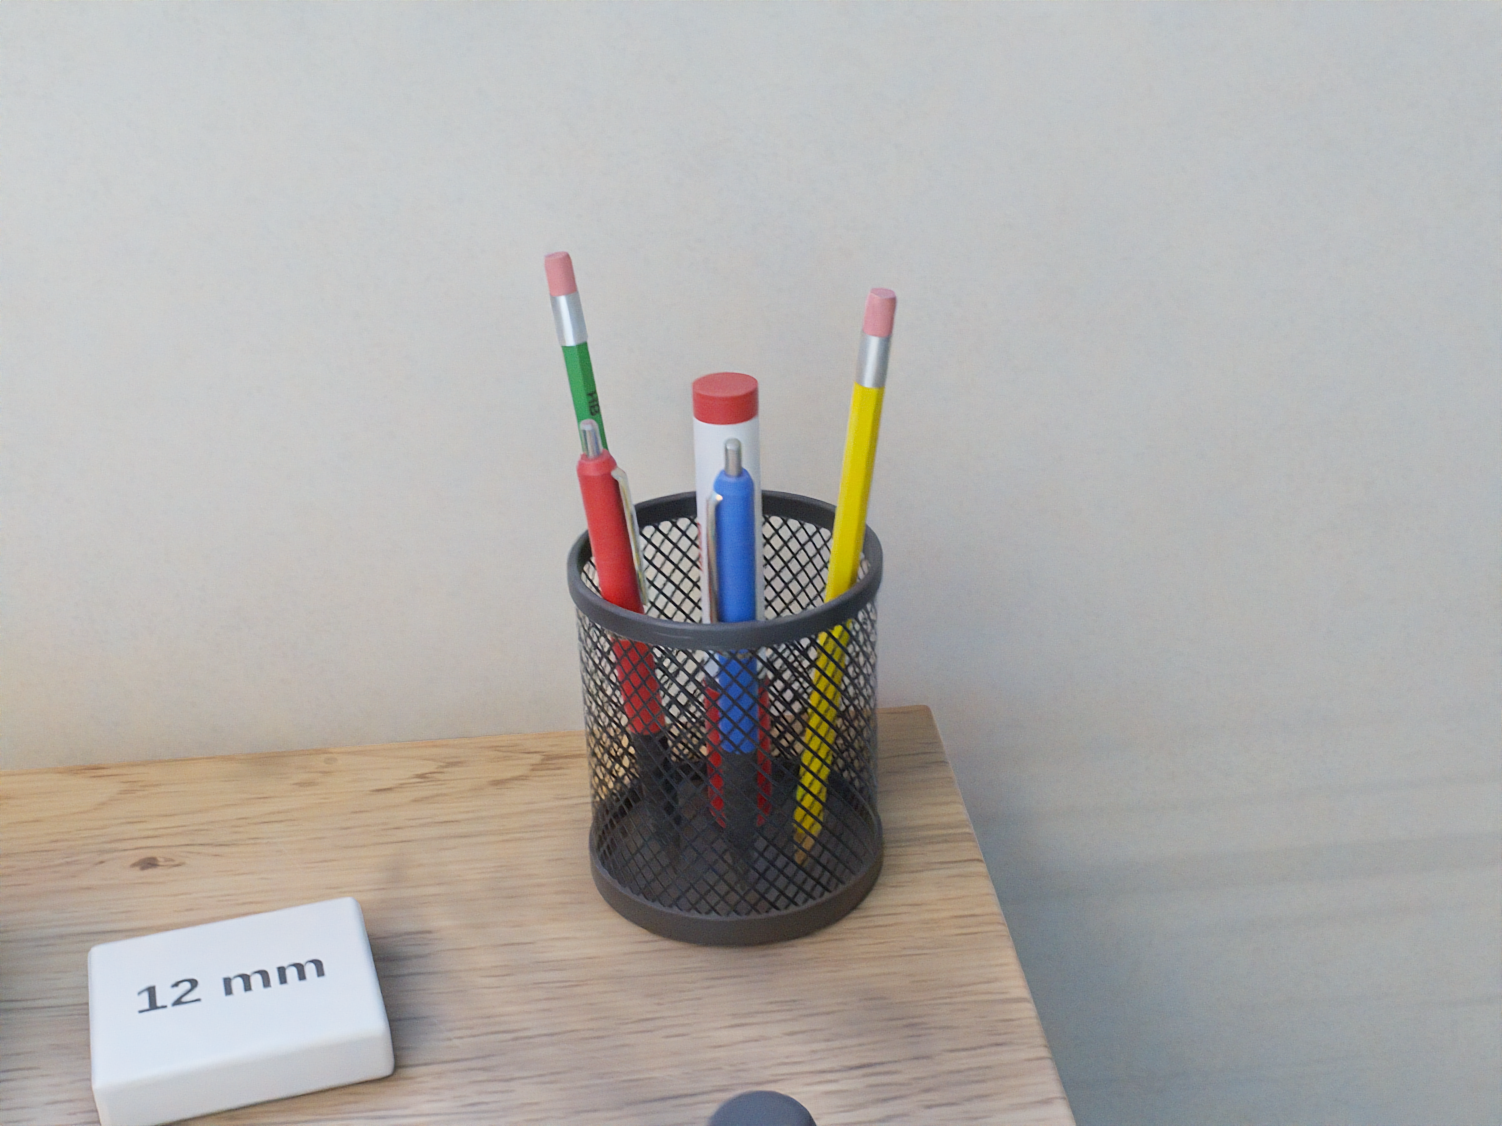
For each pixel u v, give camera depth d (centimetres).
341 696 64.0
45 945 53.5
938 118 57.0
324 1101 47.7
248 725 64.2
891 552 63.3
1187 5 56.1
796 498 54.6
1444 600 65.9
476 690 64.3
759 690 54.7
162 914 54.7
